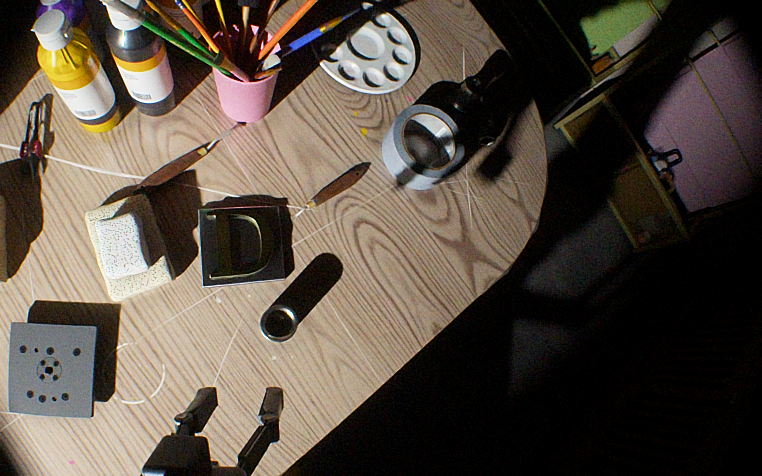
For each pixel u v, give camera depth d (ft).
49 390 1.083
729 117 4.149
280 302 1.452
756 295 4.393
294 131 1.612
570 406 4.773
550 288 5.031
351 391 1.474
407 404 4.051
